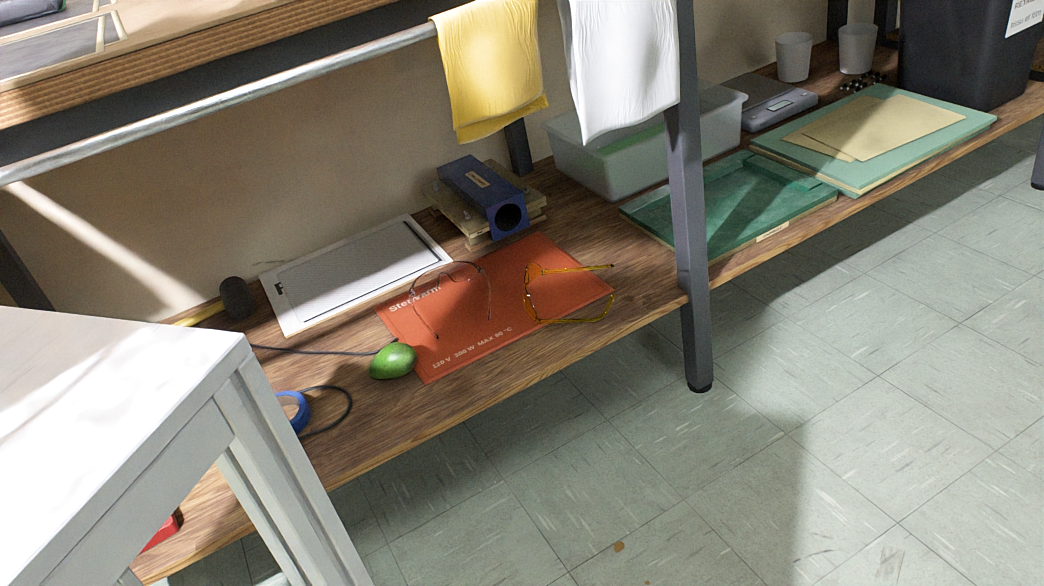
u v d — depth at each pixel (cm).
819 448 125.4
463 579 117.5
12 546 34.8
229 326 146.7
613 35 84.7
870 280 158.5
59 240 141.4
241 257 160.4
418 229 163.5
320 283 152.3
